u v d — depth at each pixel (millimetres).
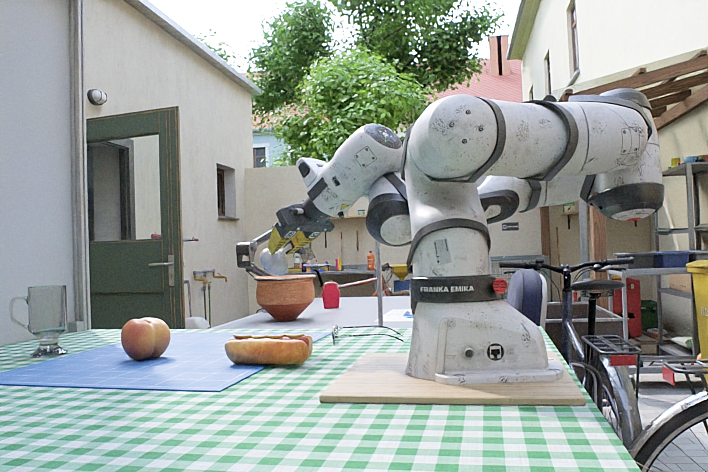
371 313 3353
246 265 3326
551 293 7165
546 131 860
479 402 737
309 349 1047
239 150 7764
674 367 1539
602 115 876
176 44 6060
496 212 1046
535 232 7326
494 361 834
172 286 3781
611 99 915
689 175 4814
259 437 639
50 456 590
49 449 613
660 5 6378
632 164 914
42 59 1563
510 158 850
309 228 1170
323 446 602
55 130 1606
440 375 825
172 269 3773
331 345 1259
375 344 1252
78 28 1666
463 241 853
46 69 1577
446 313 843
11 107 1452
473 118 782
